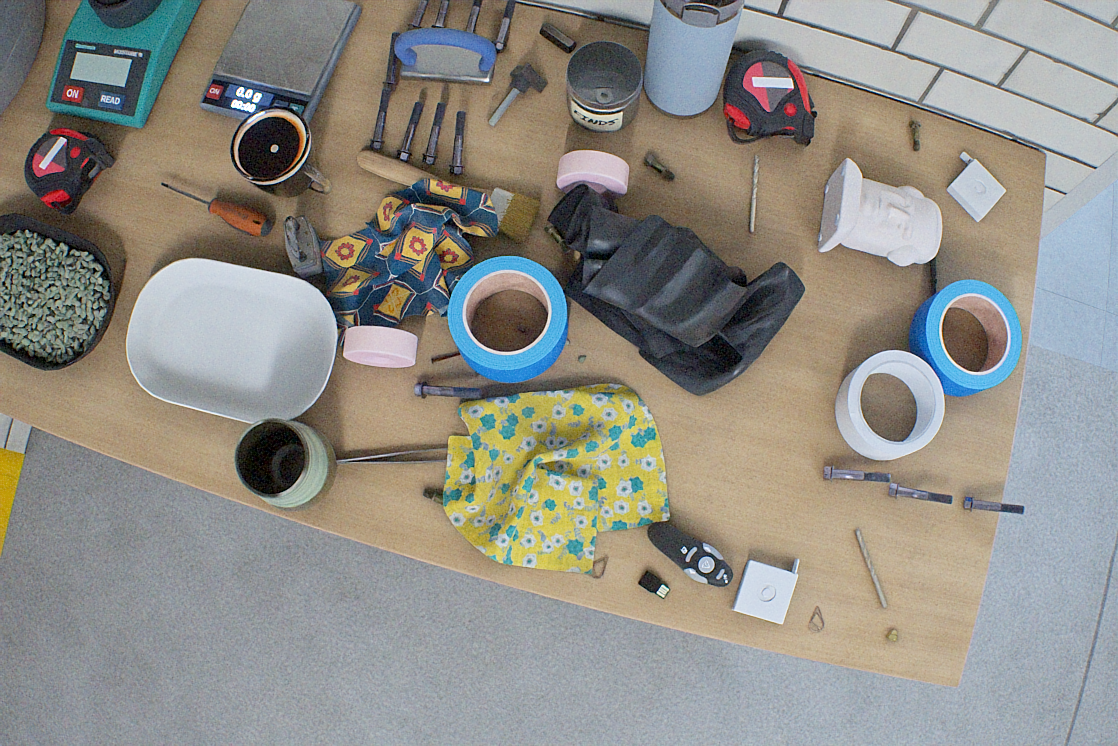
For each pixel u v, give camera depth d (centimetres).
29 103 103.7
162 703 172.7
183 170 101.0
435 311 96.3
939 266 97.4
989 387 89.6
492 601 176.8
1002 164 99.8
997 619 173.7
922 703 170.8
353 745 171.2
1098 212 191.0
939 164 99.8
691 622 90.5
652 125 101.0
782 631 90.1
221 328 96.9
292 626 176.1
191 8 103.1
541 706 172.6
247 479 84.9
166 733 171.4
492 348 96.3
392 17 104.4
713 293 87.3
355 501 93.4
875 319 96.3
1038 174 99.6
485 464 91.2
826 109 101.2
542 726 171.8
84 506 181.1
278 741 171.3
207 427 95.1
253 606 176.9
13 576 178.0
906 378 93.8
